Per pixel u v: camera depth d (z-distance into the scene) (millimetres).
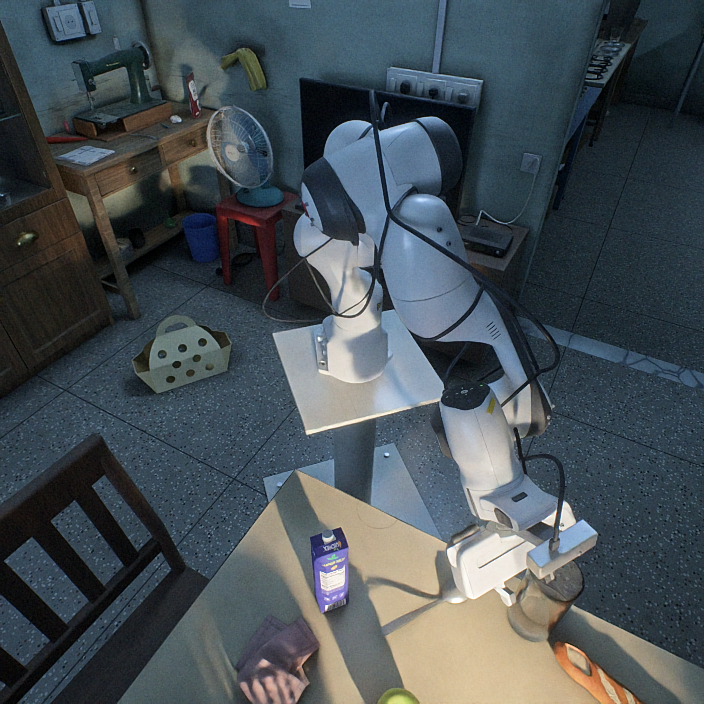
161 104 2389
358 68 2104
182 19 2369
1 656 820
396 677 716
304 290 2462
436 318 640
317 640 744
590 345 2411
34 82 2129
